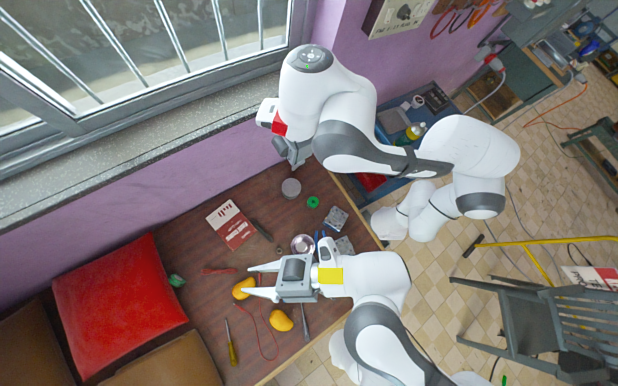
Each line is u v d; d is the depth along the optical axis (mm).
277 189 1052
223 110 571
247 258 924
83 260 747
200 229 924
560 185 2250
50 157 440
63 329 704
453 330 1482
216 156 709
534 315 1196
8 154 404
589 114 2960
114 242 778
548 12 1009
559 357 1546
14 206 400
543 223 2002
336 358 795
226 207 970
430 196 746
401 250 1614
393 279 368
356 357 290
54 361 619
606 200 2352
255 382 774
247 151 811
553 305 1212
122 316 661
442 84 1657
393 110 1006
